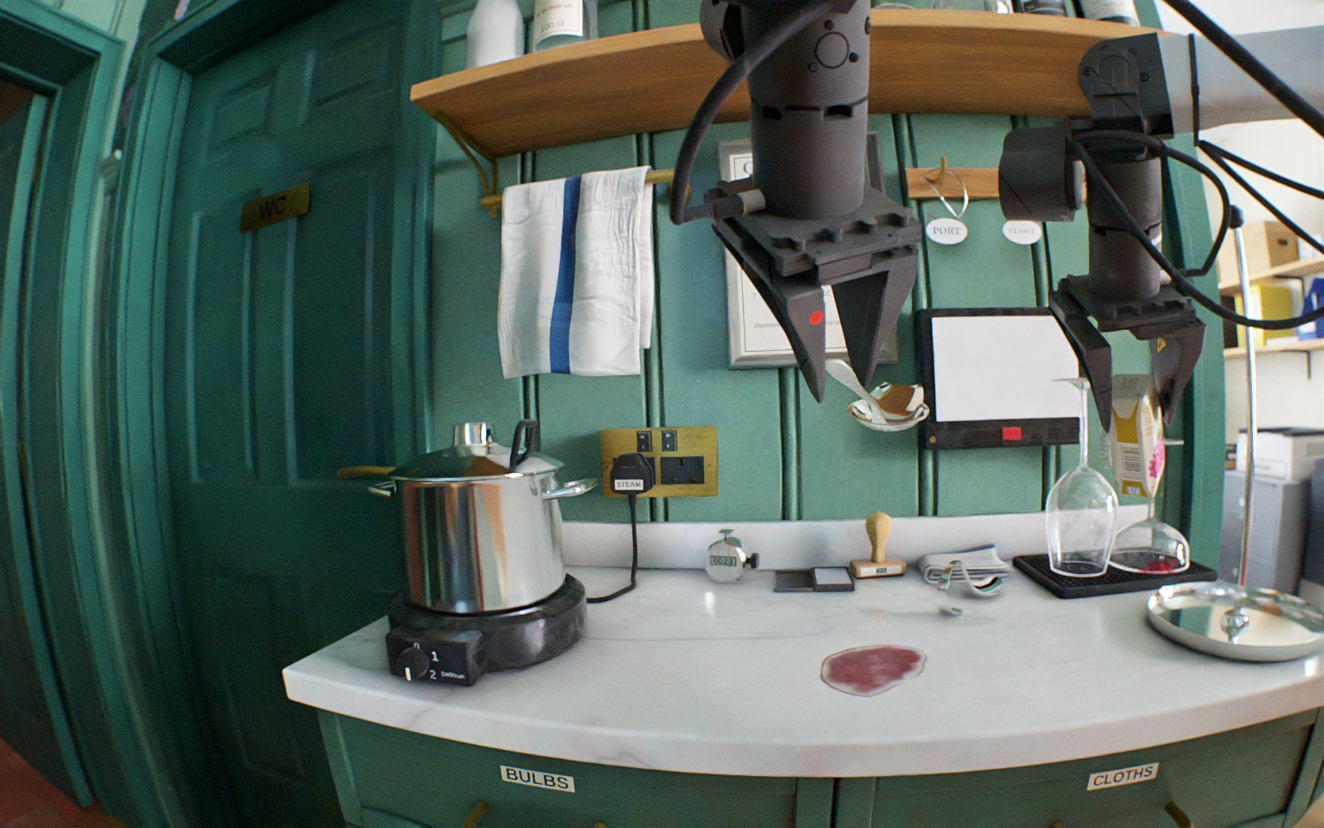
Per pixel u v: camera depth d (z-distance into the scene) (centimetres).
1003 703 32.2
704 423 72.4
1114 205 30.1
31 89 90.2
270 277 99.7
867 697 36.0
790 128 23.0
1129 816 28.9
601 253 65.8
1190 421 57.0
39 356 95.4
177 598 108.0
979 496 65.5
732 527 70.1
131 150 95.4
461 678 38.2
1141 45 26.6
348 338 96.2
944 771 29.8
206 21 89.9
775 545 69.1
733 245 30.1
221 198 103.1
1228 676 27.5
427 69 76.3
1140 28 40.7
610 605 58.9
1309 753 24.8
